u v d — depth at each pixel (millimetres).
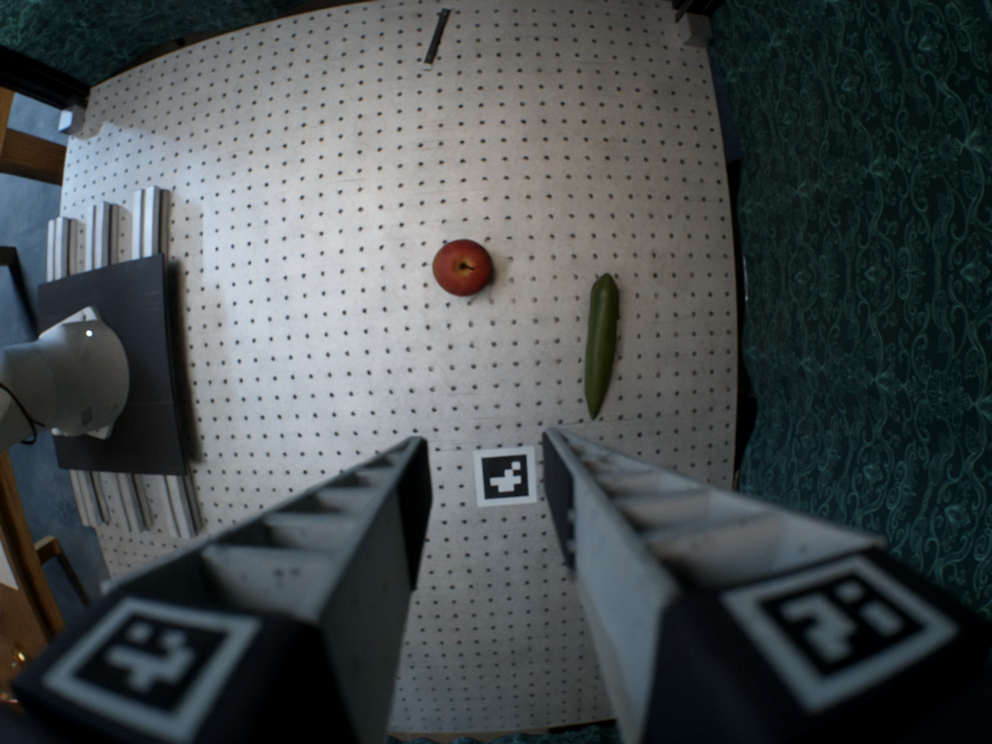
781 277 534
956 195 245
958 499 267
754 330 595
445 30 559
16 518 541
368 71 561
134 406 553
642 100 584
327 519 72
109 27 416
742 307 824
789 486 525
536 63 571
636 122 587
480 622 662
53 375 403
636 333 621
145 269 532
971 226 237
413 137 577
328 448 620
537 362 632
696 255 613
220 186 569
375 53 558
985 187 211
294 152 570
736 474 1241
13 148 520
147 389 551
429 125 576
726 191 604
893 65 273
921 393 303
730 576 60
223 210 574
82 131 534
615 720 1569
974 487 250
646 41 572
